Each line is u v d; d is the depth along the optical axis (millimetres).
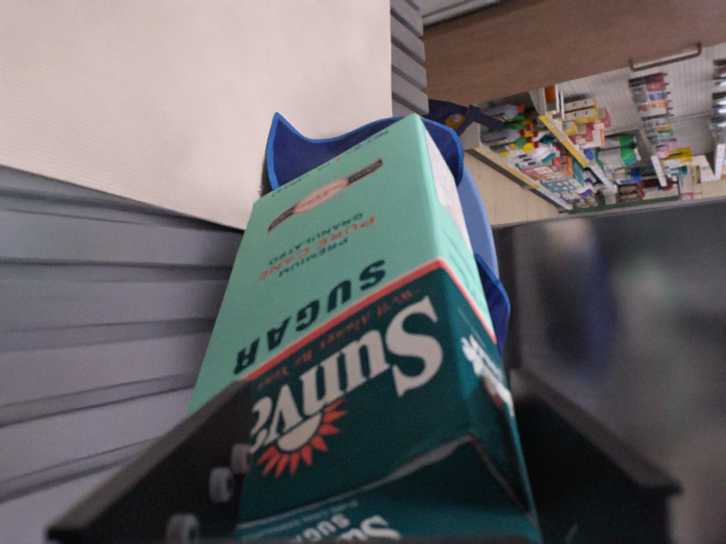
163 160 315
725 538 675
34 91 256
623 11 1983
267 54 402
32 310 251
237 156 367
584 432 88
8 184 246
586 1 1894
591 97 3260
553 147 3419
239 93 374
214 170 348
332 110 470
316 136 447
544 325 791
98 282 279
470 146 3081
